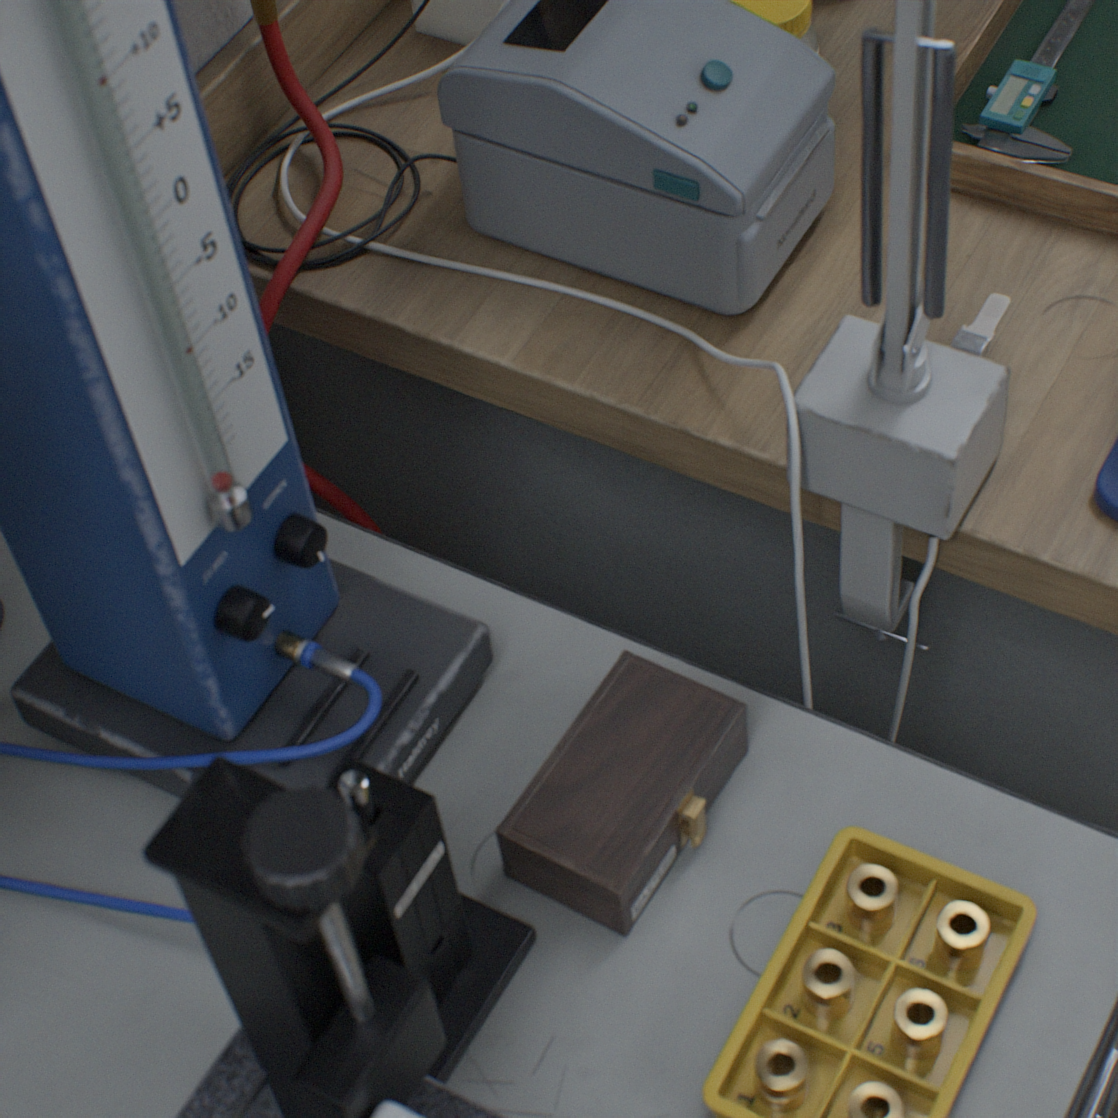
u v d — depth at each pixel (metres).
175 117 0.868
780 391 1.234
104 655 1.098
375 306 1.311
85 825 1.134
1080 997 1.018
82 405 0.904
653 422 1.234
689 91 1.211
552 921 1.071
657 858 1.059
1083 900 1.051
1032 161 1.325
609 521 1.466
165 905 1.098
